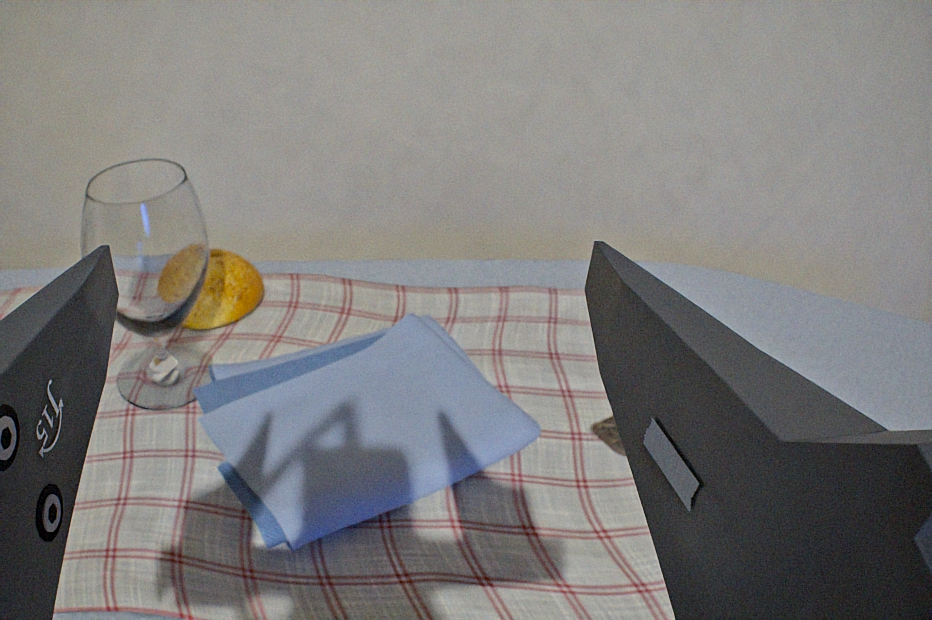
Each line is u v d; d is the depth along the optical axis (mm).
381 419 440
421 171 654
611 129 649
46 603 94
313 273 582
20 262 649
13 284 546
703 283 611
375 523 392
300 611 343
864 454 66
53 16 525
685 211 705
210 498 395
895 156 690
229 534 377
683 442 101
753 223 721
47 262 654
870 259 764
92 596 332
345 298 555
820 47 616
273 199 652
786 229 729
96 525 369
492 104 625
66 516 102
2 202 612
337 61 588
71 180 612
